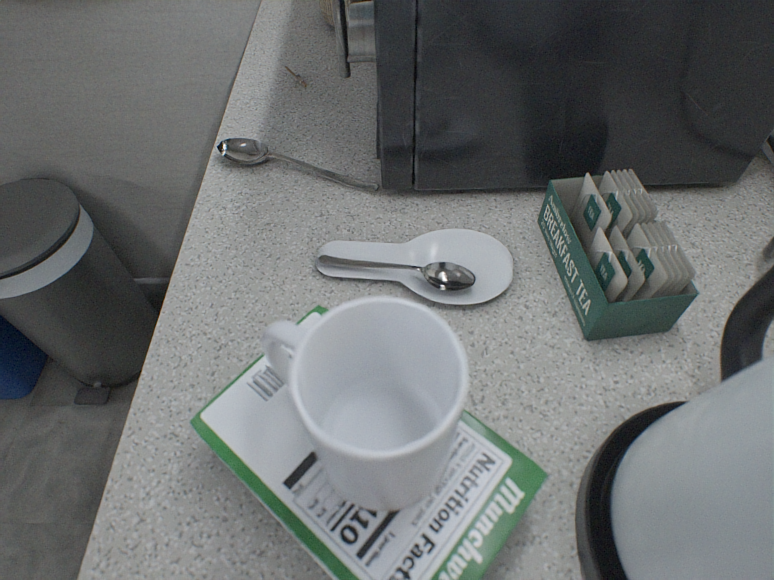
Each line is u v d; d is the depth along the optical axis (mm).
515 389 370
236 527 319
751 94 397
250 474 286
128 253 1401
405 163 457
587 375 375
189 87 986
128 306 1267
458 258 439
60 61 939
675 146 439
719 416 215
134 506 329
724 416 211
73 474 1244
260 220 486
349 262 434
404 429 291
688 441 231
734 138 432
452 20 351
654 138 432
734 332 309
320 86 626
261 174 528
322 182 516
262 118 589
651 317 372
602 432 348
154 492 334
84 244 1086
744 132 427
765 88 392
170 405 372
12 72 956
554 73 384
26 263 978
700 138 432
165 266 1449
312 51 679
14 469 1256
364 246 446
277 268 449
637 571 255
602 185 422
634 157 449
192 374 387
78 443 1293
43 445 1292
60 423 1328
